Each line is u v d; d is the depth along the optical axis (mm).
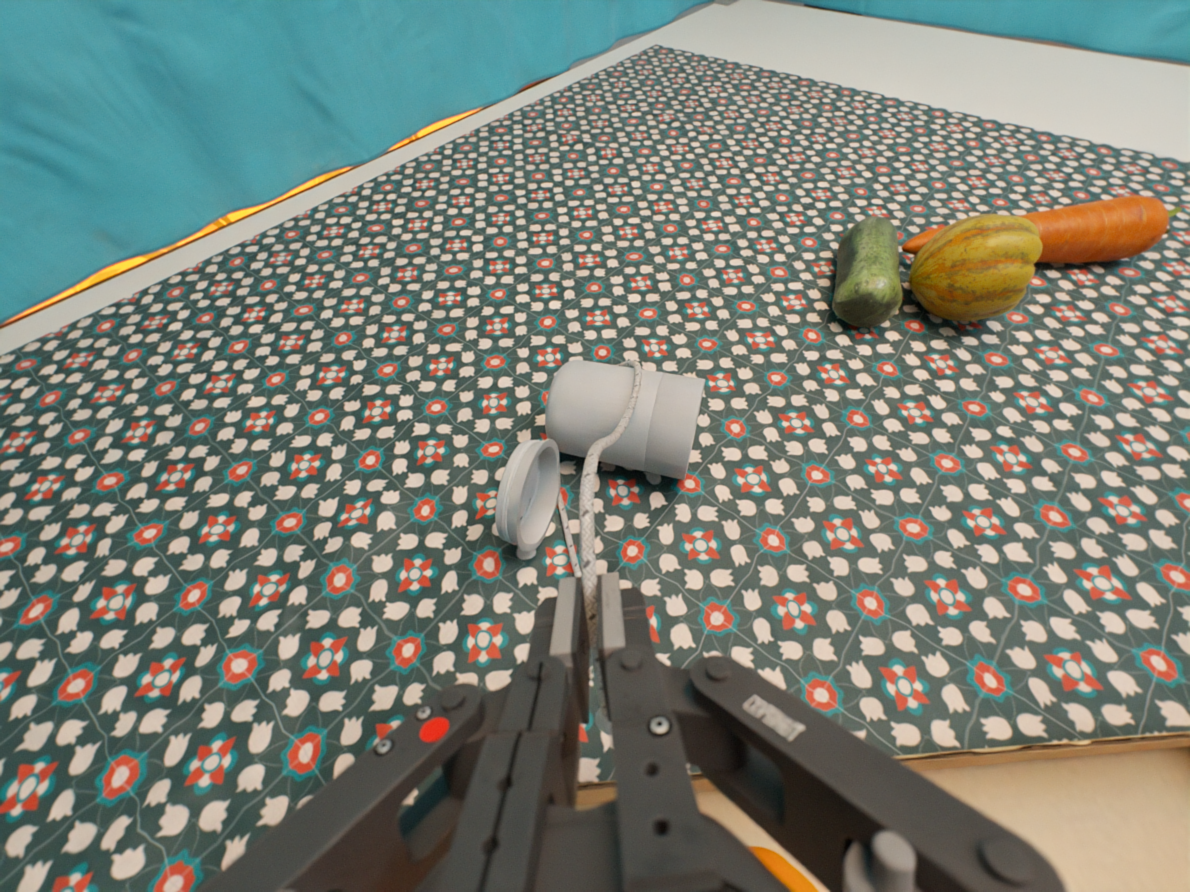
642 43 959
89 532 358
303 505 368
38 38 439
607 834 73
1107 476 361
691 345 456
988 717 274
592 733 275
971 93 768
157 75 511
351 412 421
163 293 529
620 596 138
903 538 337
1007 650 294
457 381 439
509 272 532
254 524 360
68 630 318
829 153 668
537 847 71
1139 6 794
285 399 432
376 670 298
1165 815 244
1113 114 708
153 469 392
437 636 308
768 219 577
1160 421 388
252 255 567
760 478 369
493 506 360
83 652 310
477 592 322
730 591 320
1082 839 240
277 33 563
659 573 328
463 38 722
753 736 87
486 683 292
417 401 426
